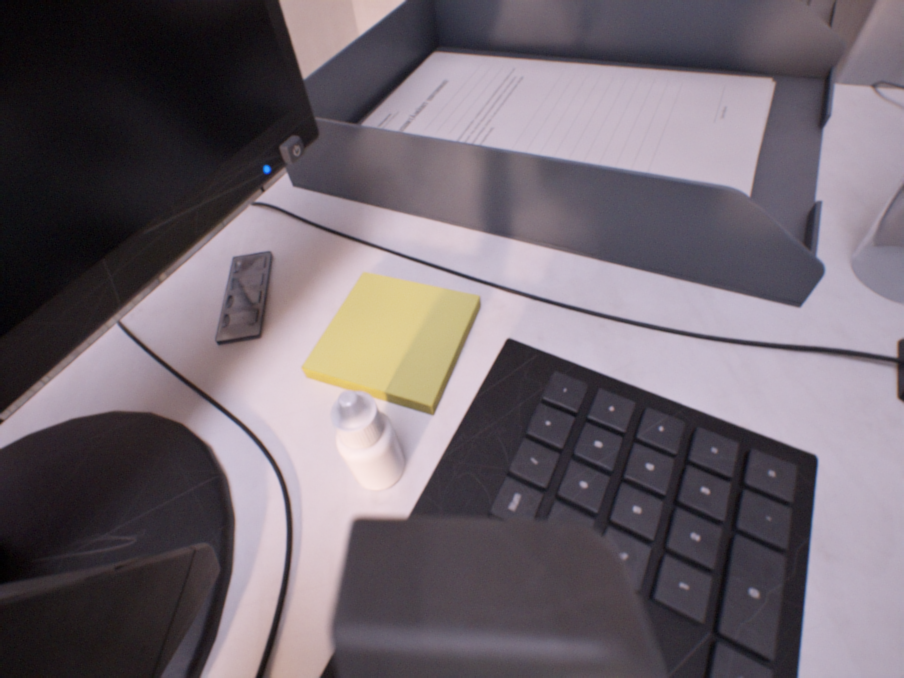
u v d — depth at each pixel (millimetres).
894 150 323
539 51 464
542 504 193
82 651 100
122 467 234
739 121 353
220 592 198
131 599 113
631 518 183
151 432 247
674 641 163
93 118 154
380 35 420
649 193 248
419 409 243
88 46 147
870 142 331
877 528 188
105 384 282
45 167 147
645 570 172
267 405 259
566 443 207
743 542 175
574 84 416
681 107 373
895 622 170
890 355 232
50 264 157
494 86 432
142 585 117
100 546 208
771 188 310
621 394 219
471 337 270
